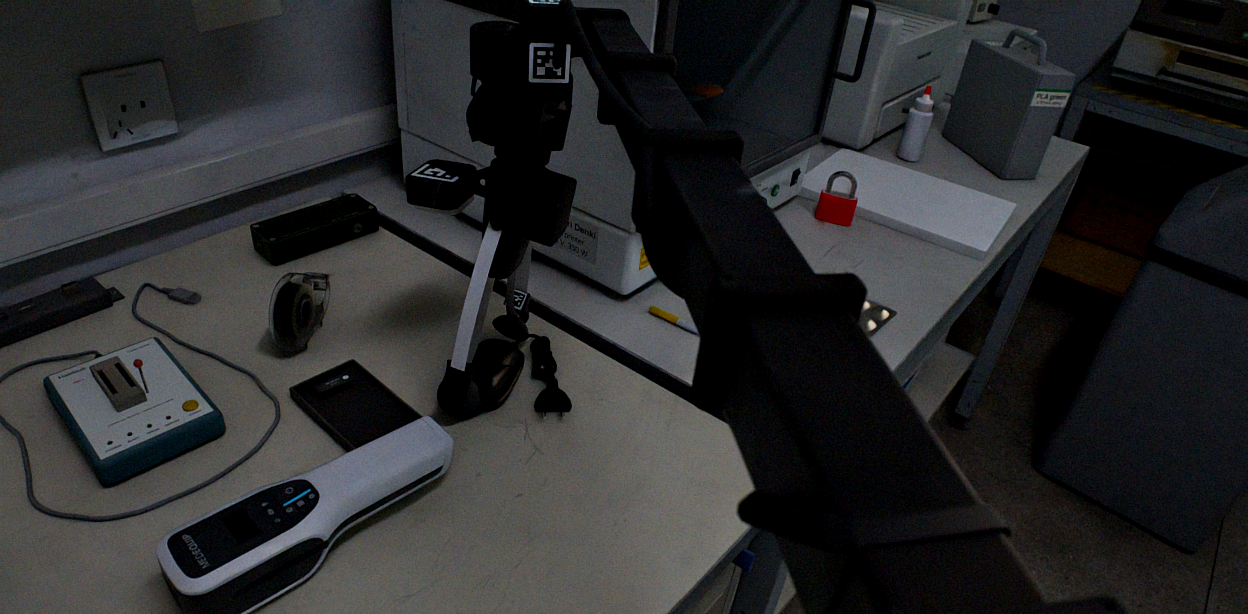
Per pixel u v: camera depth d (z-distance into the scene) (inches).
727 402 10.73
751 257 11.63
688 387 31.36
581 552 24.04
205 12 33.58
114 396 25.52
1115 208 92.89
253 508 21.51
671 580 23.43
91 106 31.30
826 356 9.58
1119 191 91.87
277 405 28.04
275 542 20.70
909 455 8.21
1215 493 60.41
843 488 7.74
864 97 51.41
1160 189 88.75
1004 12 108.93
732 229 12.32
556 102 23.80
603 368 31.71
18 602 20.69
